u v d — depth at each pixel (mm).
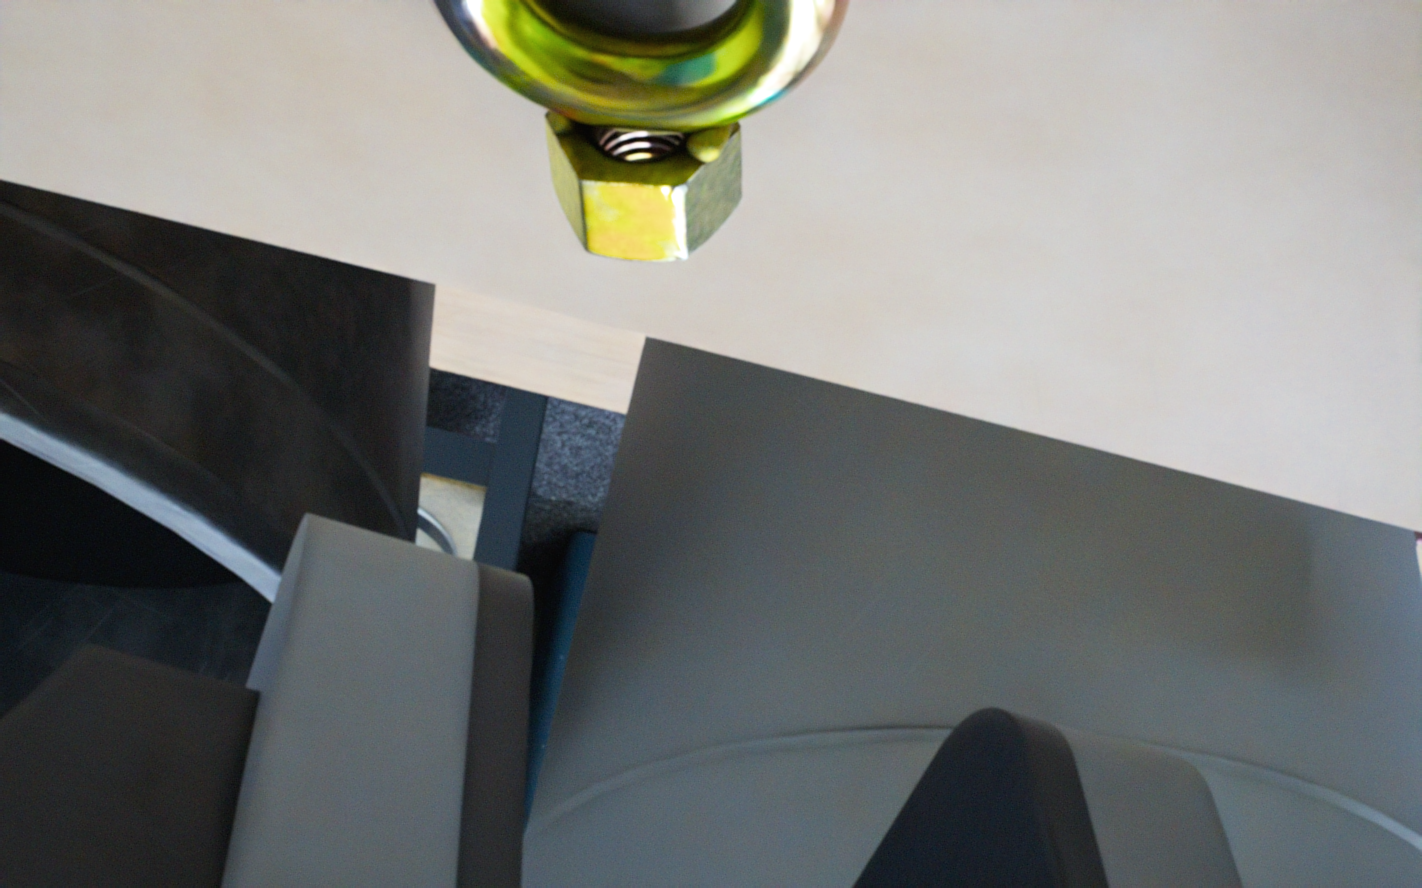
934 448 412
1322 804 372
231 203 246
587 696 437
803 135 223
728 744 386
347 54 221
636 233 211
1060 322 246
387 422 430
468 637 52
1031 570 389
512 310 675
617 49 201
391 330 441
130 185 245
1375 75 203
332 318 412
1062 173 223
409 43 218
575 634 475
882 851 66
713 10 209
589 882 394
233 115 232
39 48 225
